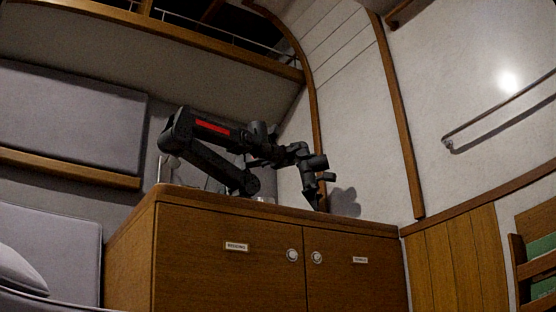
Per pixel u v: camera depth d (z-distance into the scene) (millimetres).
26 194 1429
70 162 1567
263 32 2271
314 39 2038
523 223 999
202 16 2112
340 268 1194
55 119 1573
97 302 1329
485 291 1057
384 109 1601
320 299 1111
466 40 1299
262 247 1078
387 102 1594
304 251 1150
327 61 1983
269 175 2155
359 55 1801
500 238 1061
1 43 1457
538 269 851
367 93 1707
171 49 1812
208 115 2091
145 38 1738
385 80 1627
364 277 1232
